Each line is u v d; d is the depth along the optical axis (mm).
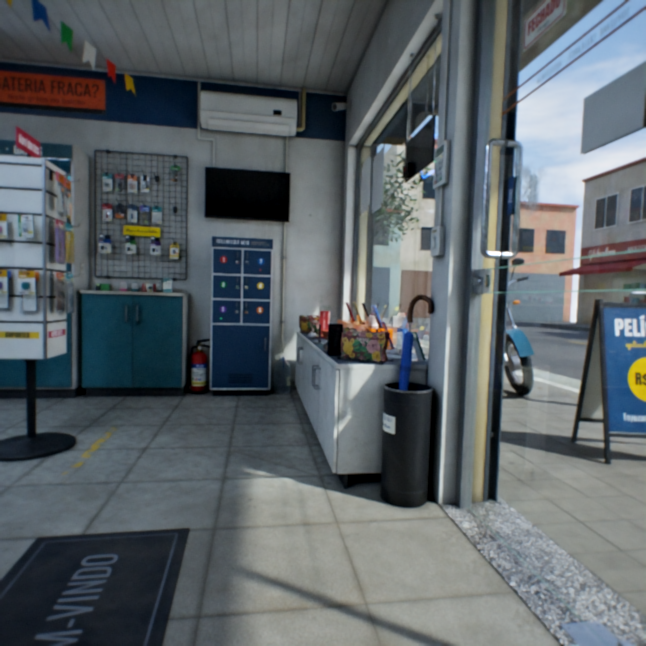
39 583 1278
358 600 1251
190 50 3385
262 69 3632
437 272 1916
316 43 3241
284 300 4051
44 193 2213
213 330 3695
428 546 1538
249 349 3750
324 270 4090
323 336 3258
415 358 2225
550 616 1204
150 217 3834
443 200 1865
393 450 1827
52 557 1405
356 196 3921
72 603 1200
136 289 3758
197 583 1305
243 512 1743
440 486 1855
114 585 1278
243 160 3922
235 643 1083
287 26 3048
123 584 1284
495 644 1104
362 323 3174
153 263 3860
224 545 1508
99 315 3537
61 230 2308
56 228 2261
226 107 3680
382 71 2847
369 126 3477
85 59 3083
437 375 1894
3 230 2162
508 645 1102
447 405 1838
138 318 3584
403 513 1772
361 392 1969
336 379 1952
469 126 1780
